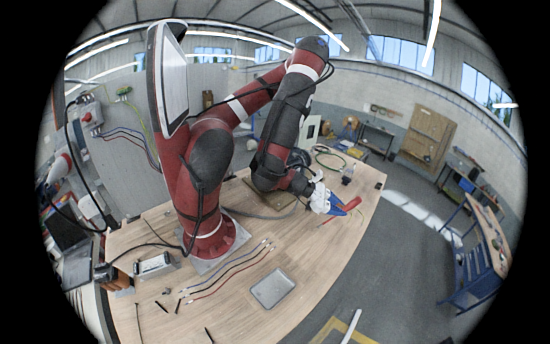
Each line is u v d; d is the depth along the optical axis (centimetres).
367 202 68.5
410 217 171.6
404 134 328.3
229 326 21.4
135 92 24.1
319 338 58.3
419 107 257.2
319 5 222.3
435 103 211.2
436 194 236.4
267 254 42.5
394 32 188.1
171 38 9.5
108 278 11.4
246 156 293.7
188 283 28.9
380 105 353.3
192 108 43.1
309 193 46.7
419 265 99.2
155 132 19.0
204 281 31.0
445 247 107.6
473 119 118.1
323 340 56.3
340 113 472.3
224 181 72.9
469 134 145.6
